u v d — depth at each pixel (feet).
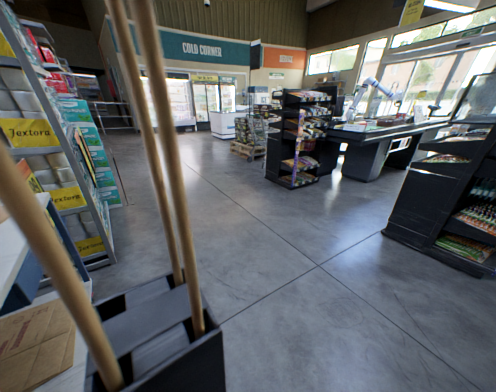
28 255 2.617
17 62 4.070
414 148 12.801
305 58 36.274
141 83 1.319
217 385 1.917
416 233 6.625
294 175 10.292
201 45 27.149
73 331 3.876
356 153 11.656
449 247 6.206
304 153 11.840
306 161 11.263
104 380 1.353
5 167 0.765
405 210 6.721
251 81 32.626
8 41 3.887
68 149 4.705
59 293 1.015
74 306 1.060
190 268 1.362
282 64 34.329
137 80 1.296
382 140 10.462
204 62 28.066
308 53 35.740
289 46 34.166
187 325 1.768
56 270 0.957
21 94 4.232
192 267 1.367
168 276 2.154
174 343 1.571
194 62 27.537
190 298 1.493
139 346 1.565
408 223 6.750
